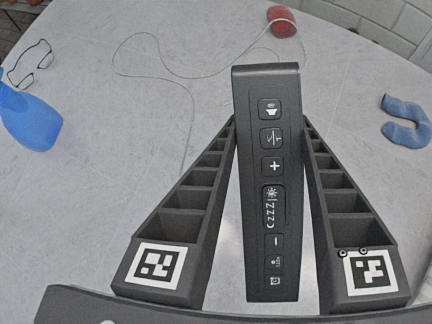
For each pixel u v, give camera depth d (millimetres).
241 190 190
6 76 672
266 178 184
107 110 599
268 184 184
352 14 1089
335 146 544
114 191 543
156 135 573
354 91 579
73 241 516
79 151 574
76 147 577
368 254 84
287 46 623
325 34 632
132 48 649
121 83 618
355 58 607
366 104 568
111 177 552
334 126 557
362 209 110
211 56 624
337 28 638
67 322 66
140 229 105
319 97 578
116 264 499
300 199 185
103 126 588
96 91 618
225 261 492
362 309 73
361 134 548
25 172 569
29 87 645
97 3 724
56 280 491
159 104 594
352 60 605
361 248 86
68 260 504
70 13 724
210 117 577
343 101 573
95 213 531
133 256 94
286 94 169
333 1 1082
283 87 168
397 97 571
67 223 527
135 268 89
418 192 502
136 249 96
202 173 141
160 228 118
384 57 606
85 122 594
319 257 103
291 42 627
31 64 672
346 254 86
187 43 641
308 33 634
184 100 593
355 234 106
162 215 115
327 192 116
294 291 205
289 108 171
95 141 578
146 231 108
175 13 677
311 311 453
